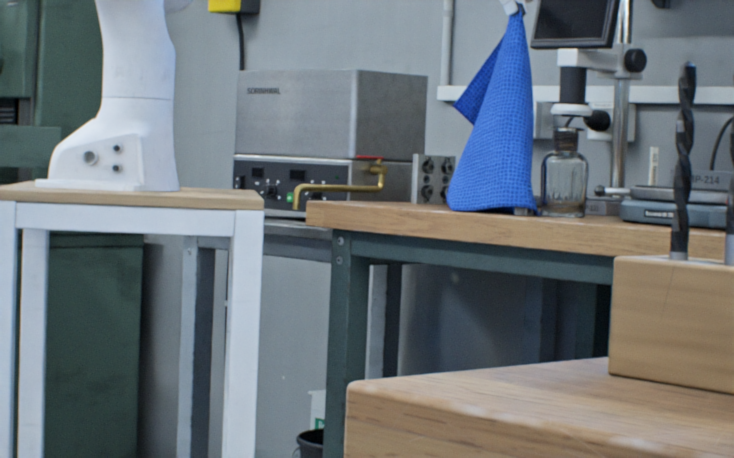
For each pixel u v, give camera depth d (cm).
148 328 399.9
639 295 47.6
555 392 44.5
